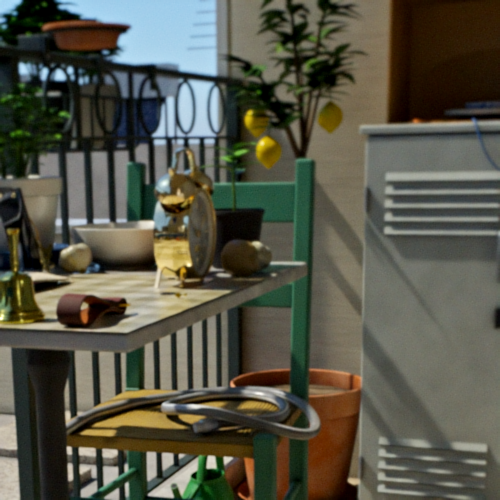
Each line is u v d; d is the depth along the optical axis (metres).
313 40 2.679
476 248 2.403
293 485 2.064
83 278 1.514
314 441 2.750
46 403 1.483
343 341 3.024
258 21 2.902
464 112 2.523
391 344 2.520
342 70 2.577
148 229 1.583
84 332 1.091
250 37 2.920
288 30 2.880
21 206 1.513
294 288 2.039
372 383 2.557
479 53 2.709
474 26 2.693
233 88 2.524
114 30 1.877
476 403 2.482
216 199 2.068
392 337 2.515
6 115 1.635
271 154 2.564
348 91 2.862
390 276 2.484
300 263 1.648
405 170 2.418
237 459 3.062
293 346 2.055
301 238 2.022
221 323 3.139
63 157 2.089
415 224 2.437
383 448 2.584
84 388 3.823
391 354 2.525
